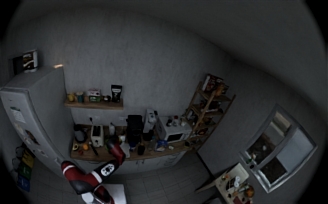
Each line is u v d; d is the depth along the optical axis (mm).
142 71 1136
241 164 1200
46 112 452
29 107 237
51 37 477
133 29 852
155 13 729
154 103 1440
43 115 404
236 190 834
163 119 1526
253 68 1232
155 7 584
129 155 1076
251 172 947
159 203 1084
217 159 1739
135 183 1359
